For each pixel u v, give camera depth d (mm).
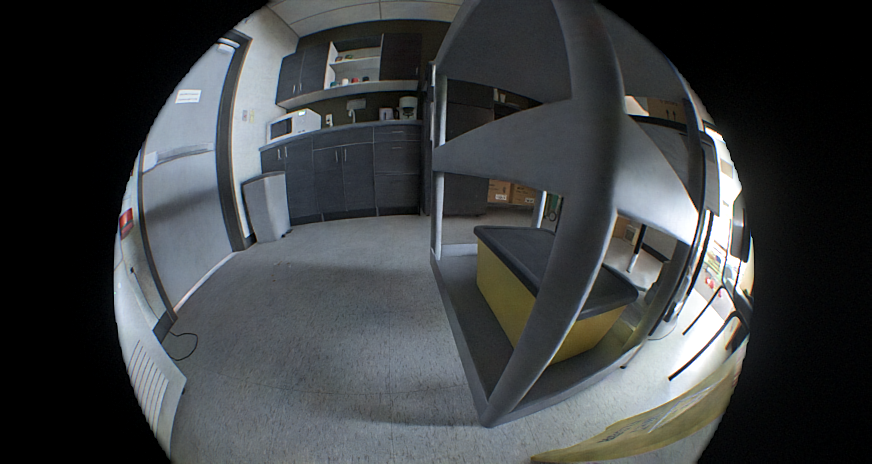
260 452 202
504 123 149
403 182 1645
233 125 658
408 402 402
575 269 107
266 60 520
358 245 1196
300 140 1229
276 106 1123
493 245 408
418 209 1822
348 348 528
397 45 1014
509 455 282
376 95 1542
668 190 77
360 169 1511
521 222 1859
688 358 301
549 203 2219
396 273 906
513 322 374
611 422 278
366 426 340
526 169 135
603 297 246
